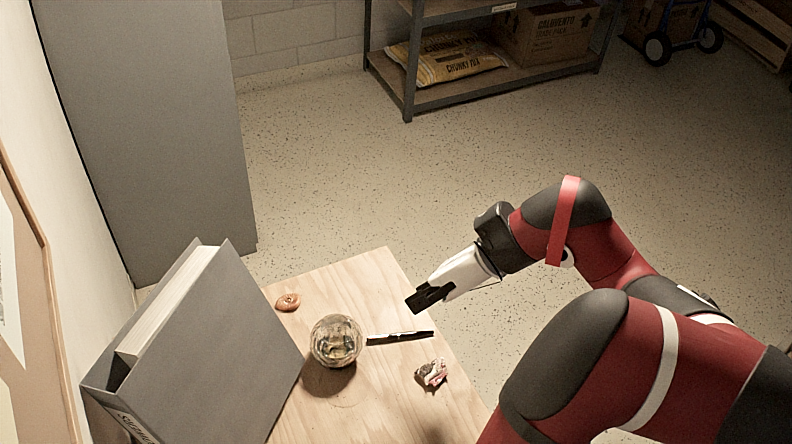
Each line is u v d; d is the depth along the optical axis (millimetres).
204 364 879
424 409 1093
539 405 446
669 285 709
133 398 759
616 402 431
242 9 2639
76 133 1587
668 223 2526
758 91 3330
